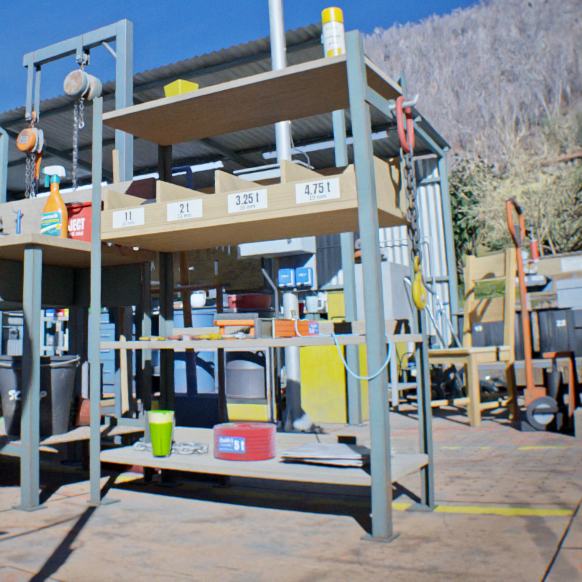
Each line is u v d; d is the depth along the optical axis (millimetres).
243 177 4322
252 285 7584
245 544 1709
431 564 1450
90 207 2641
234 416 4764
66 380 2439
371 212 1873
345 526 1842
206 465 2013
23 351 2233
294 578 1422
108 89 5892
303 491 2335
